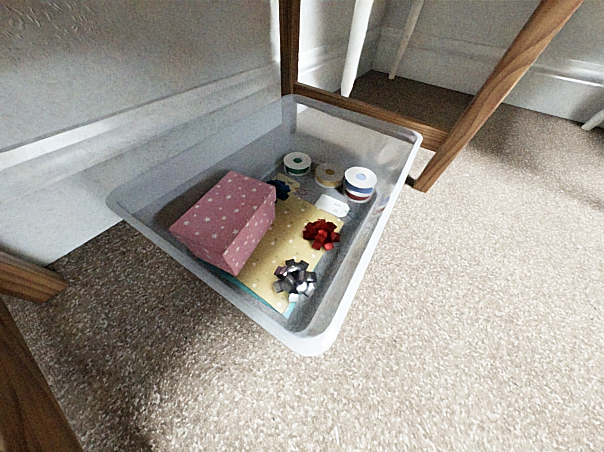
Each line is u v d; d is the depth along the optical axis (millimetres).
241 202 297
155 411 230
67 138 284
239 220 276
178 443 215
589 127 739
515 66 281
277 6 464
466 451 223
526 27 256
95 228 359
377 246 383
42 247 311
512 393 256
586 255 395
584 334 304
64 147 284
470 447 225
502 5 732
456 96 894
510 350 286
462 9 790
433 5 826
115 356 259
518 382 263
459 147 381
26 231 288
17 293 261
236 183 321
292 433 224
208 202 293
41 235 303
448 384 258
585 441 232
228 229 266
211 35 380
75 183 307
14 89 236
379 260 365
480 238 408
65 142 284
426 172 448
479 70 853
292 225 384
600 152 649
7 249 281
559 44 716
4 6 208
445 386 257
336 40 720
